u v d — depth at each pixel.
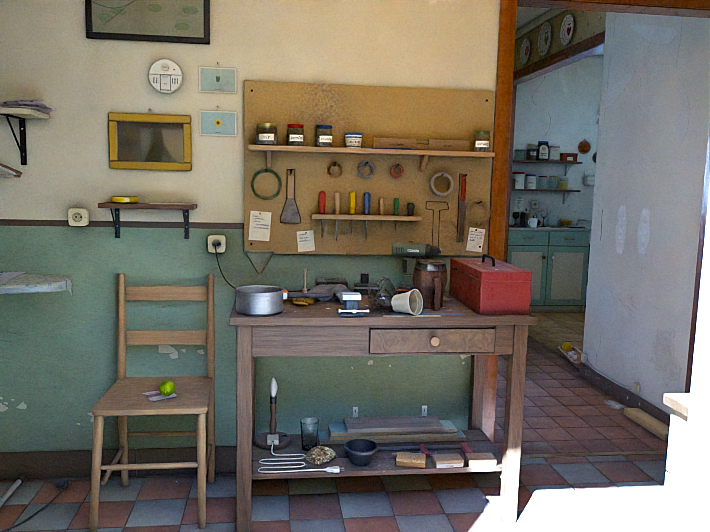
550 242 6.421
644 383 3.638
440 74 2.702
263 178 2.651
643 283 3.655
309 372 2.798
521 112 6.654
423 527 2.396
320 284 2.617
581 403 3.817
